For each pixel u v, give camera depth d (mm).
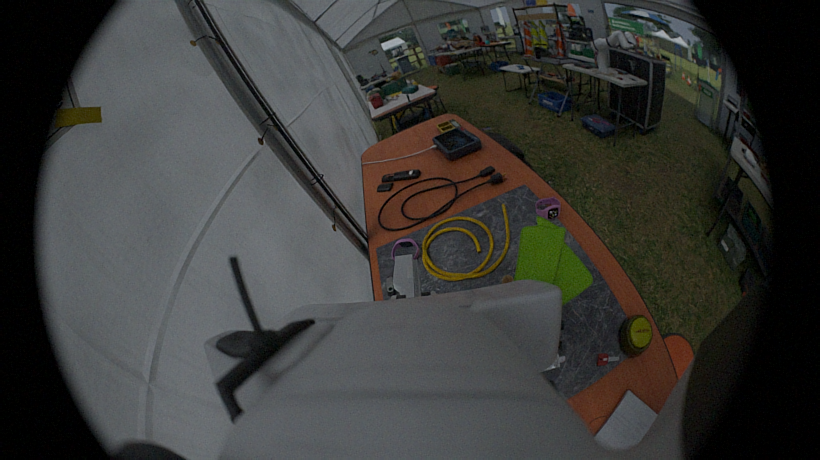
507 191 585
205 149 206
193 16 113
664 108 1187
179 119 154
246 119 316
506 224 505
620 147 1283
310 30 1369
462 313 60
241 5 289
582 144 1516
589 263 358
